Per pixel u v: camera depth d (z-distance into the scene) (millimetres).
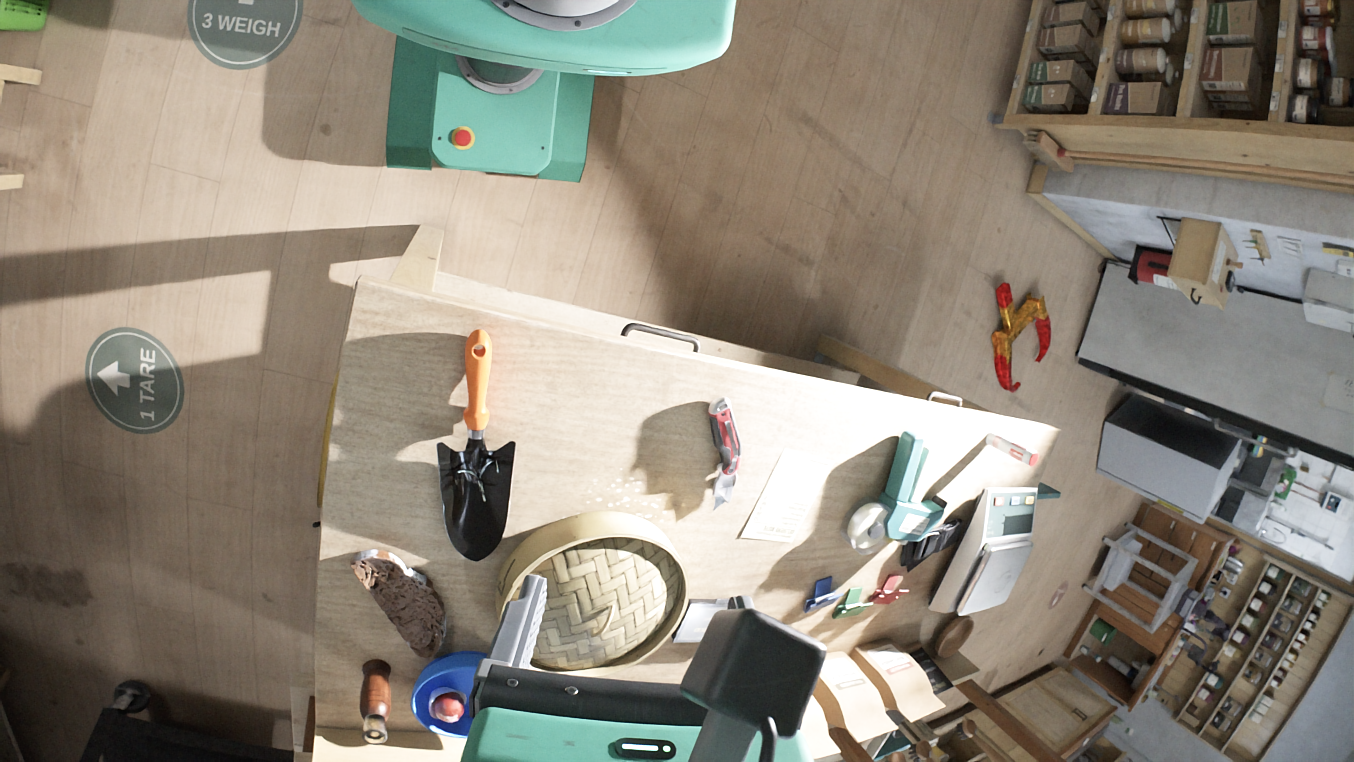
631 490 661
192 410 1062
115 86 827
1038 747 942
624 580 622
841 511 846
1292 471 4933
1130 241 2265
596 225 1449
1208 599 3620
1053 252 2454
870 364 1644
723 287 1666
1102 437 3271
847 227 1825
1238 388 1971
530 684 159
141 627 1047
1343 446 1505
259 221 1065
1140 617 3894
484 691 151
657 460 667
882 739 1373
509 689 155
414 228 1241
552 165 1245
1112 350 2584
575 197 1405
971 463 991
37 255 802
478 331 519
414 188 1220
